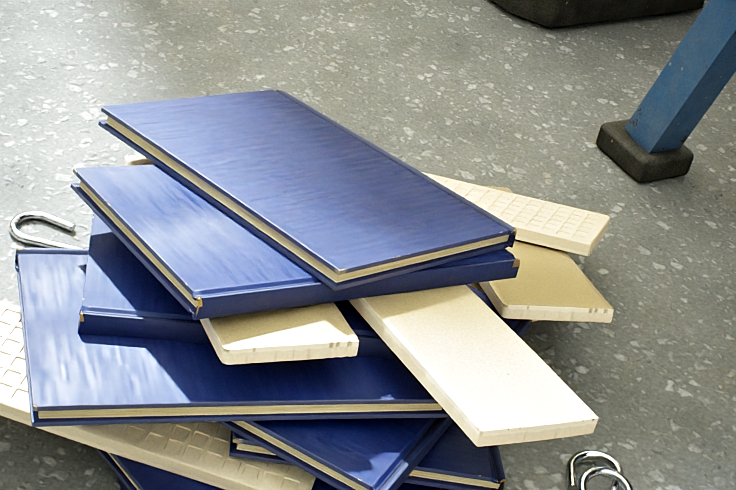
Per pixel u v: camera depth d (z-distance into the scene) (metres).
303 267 0.623
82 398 0.574
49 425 0.570
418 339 0.612
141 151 0.698
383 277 0.633
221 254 0.617
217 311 0.584
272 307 0.603
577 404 0.593
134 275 0.647
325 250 0.621
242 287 0.595
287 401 0.599
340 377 0.623
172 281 0.600
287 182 0.682
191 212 0.650
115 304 0.622
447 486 0.633
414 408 0.625
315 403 0.604
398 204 0.690
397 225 0.666
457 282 0.669
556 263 0.787
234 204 0.656
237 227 0.647
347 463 0.598
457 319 0.639
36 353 0.596
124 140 0.706
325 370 0.625
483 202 0.846
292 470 0.629
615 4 1.163
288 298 0.605
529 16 1.140
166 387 0.592
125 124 0.704
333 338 0.600
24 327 0.626
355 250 0.629
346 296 0.627
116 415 0.581
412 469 0.616
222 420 0.595
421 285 0.654
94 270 0.644
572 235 0.808
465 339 0.623
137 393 0.584
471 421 0.562
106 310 0.618
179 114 0.732
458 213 0.698
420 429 0.632
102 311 0.617
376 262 0.623
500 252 0.693
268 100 0.785
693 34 0.906
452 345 0.615
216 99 0.766
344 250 0.626
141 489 0.614
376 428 0.624
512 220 0.820
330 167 0.714
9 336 0.658
